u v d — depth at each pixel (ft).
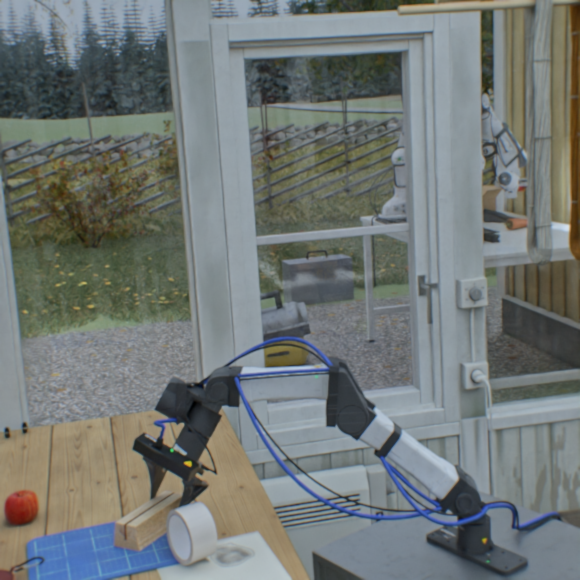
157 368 18.949
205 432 5.797
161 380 18.083
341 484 8.626
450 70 8.431
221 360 8.379
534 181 7.978
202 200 8.099
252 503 6.176
